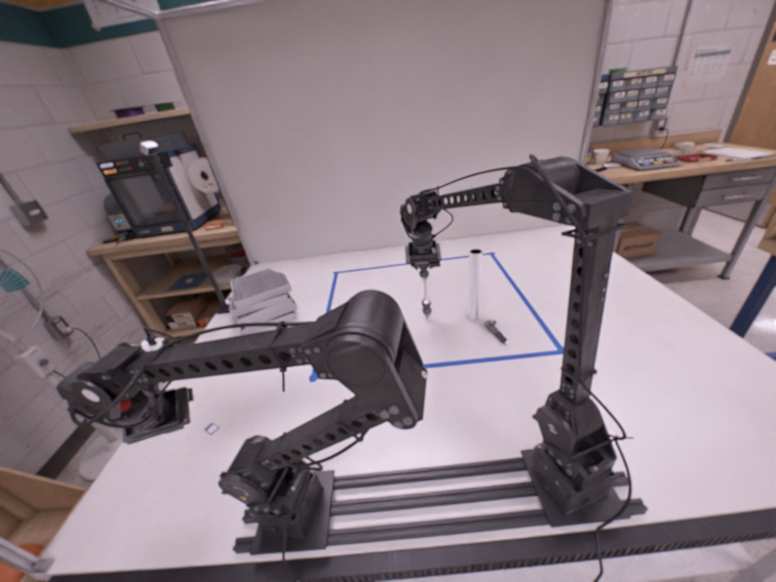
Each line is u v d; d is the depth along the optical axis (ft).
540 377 2.707
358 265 4.961
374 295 1.051
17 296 5.065
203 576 1.799
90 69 6.419
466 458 2.197
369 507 1.946
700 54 6.631
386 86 4.181
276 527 1.820
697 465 1.963
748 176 6.273
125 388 1.240
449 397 2.650
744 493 1.800
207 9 3.642
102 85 6.577
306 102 4.246
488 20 3.845
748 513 1.725
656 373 2.588
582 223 1.193
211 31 3.803
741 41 6.527
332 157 4.630
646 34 6.433
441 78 4.154
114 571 1.873
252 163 4.632
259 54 3.945
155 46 6.269
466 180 4.875
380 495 2.060
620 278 3.799
